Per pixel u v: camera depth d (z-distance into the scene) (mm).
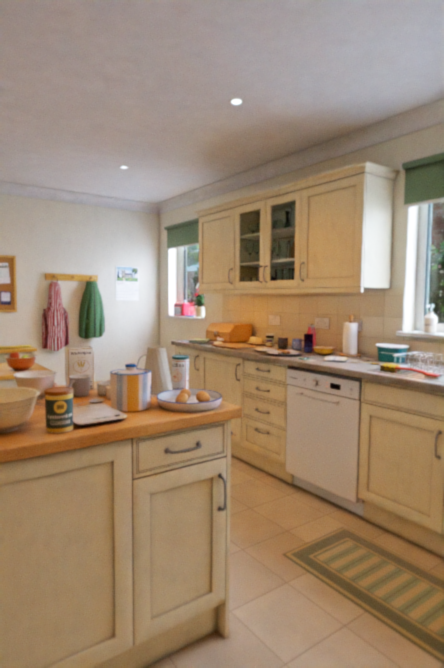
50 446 1252
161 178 4351
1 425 1275
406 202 2883
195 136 3220
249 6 1787
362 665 1588
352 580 2060
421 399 2257
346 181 2894
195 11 1820
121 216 5362
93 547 1376
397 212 2954
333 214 3001
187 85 2452
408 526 2408
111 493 1400
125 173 4186
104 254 5270
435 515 2218
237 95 2568
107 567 1408
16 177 4353
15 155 3680
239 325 4085
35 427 1376
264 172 3975
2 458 1180
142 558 1471
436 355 2766
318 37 1995
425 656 1630
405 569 2147
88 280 5160
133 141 3332
